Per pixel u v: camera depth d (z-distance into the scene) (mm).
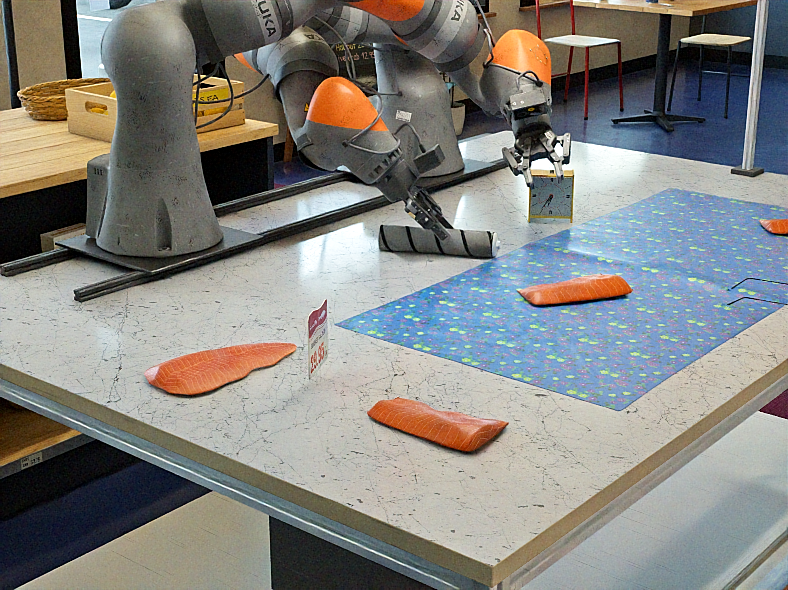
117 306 2188
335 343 2023
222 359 1915
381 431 1717
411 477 1592
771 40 9762
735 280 2316
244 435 1706
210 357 1917
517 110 2397
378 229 2630
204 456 1678
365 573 2289
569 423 1741
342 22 2727
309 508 1568
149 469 3466
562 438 1697
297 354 1979
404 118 2923
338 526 1557
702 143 7304
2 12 5157
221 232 2472
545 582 2502
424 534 1459
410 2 2371
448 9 2426
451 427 1677
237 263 2415
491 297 2228
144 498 3311
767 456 3021
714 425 1795
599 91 8874
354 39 2790
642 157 3244
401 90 2918
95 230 2469
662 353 1980
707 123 7837
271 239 2541
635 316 2137
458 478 1589
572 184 2645
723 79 9334
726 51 10019
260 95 6674
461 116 7462
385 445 1677
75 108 3440
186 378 1850
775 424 3189
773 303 2193
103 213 2445
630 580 2509
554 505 1524
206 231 2412
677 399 1817
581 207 2791
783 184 2982
